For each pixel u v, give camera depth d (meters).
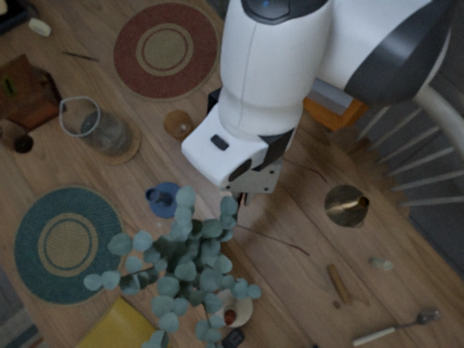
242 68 0.258
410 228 0.765
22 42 0.982
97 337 0.795
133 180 0.863
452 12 0.276
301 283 0.770
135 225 0.841
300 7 0.221
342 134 1.123
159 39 0.924
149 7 0.947
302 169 0.818
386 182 1.077
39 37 0.978
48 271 0.840
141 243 0.357
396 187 1.042
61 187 0.877
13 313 1.597
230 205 0.422
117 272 0.416
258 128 0.309
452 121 0.758
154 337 0.382
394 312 0.736
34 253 0.852
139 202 0.851
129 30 0.941
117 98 0.912
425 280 0.741
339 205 0.791
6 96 0.824
